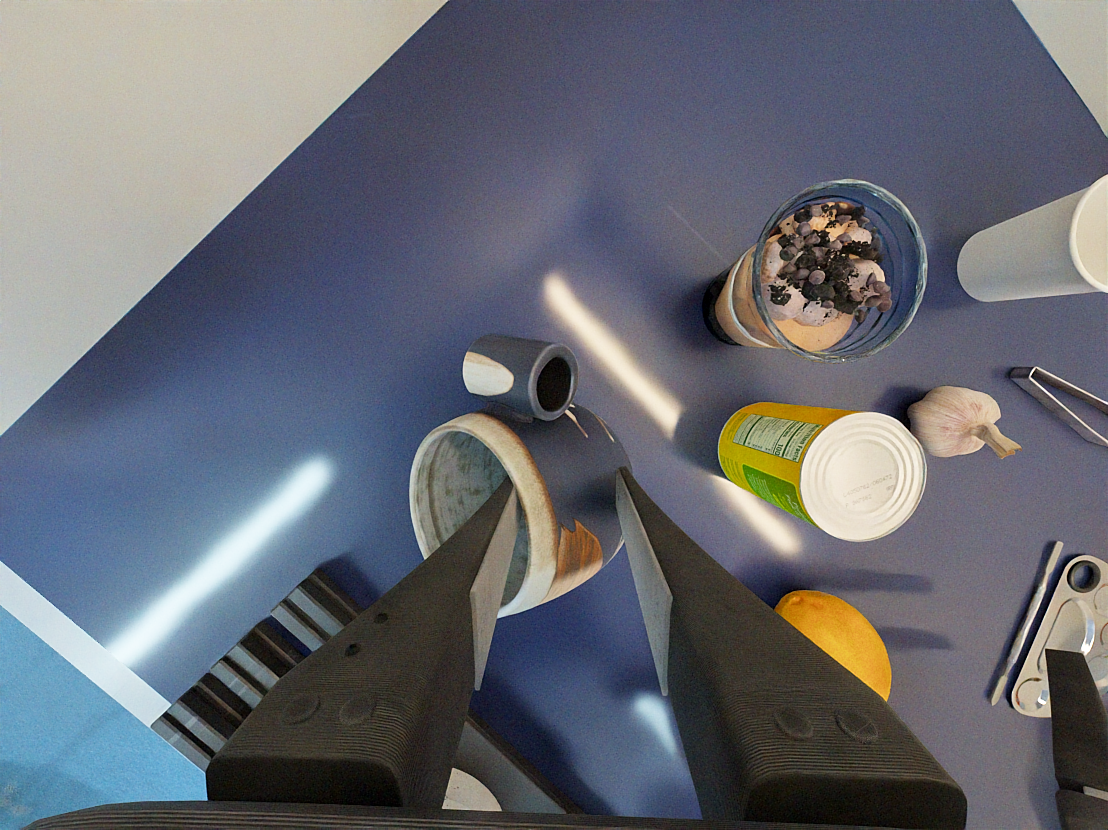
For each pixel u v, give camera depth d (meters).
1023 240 0.282
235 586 0.317
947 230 0.326
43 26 0.163
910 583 0.349
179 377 0.302
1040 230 0.272
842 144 0.316
